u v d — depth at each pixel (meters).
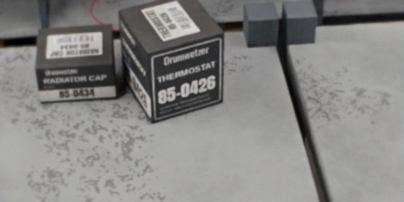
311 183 0.857
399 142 0.901
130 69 0.940
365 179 0.861
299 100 0.981
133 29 0.894
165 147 0.898
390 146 0.897
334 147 0.897
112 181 0.861
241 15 2.457
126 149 0.896
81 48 0.945
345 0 2.516
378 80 0.981
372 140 0.904
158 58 0.873
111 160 0.883
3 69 0.999
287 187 0.853
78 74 0.929
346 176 0.864
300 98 0.975
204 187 0.854
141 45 0.875
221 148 0.897
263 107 0.946
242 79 0.982
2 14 2.471
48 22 2.423
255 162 0.881
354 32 1.051
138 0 2.517
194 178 0.864
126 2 2.509
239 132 0.915
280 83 0.977
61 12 2.474
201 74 0.911
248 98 0.957
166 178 0.864
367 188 0.851
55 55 0.935
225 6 2.491
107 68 0.927
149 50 0.867
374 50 1.024
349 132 0.914
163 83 0.896
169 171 0.871
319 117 0.933
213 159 0.884
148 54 0.864
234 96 0.960
